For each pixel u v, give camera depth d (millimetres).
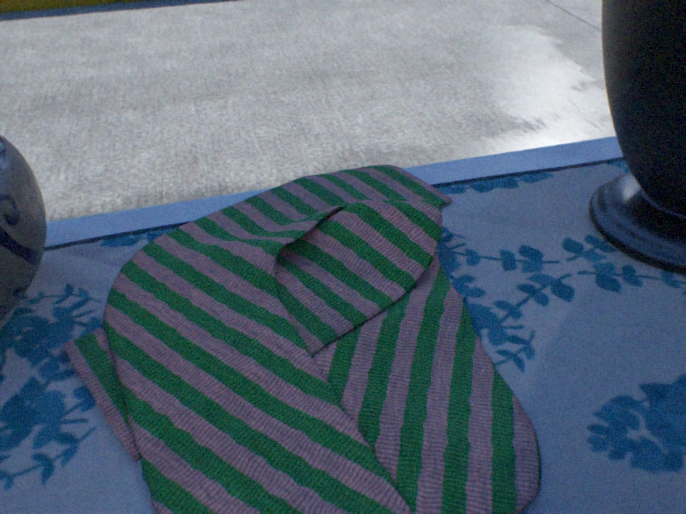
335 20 2999
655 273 374
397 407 293
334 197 434
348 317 338
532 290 364
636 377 312
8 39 2857
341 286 359
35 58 2662
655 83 310
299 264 375
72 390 310
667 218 382
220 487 263
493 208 432
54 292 369
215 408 294
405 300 350
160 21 3028
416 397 299
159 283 366
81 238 413
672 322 342
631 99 332
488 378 308
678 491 263
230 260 367
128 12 3148
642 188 388
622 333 336
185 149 2004
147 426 285
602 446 281
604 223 399
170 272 372
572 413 295
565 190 449
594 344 330
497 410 293
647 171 358
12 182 305
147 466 271
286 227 396
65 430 292
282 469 270
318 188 445
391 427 283
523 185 455
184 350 322
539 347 329
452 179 464
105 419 296
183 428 285
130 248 402
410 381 307
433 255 370
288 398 300
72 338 339
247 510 255
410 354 321
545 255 390
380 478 262
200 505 257
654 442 282
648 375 313
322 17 3038
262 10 3140
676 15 282
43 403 304
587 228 412
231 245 376
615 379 311
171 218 430
